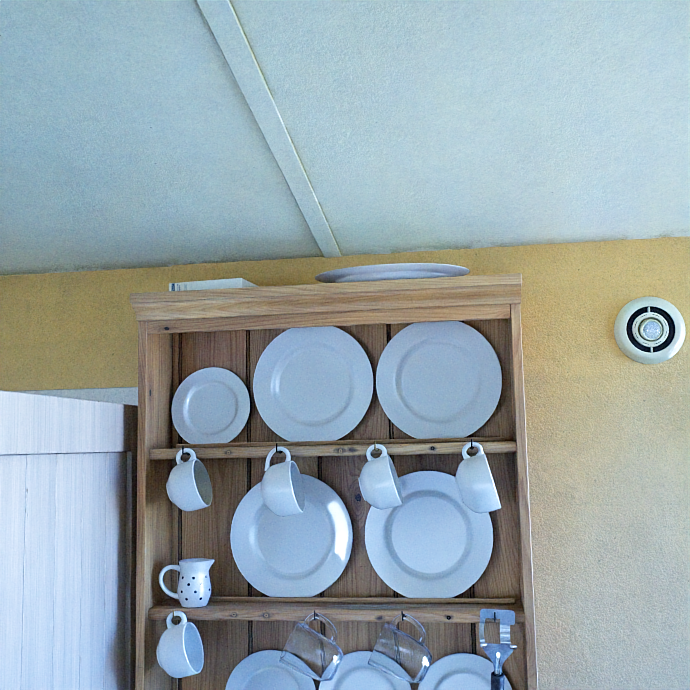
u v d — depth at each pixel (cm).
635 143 147.1
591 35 118.2
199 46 120.9
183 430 195.2
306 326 180.9
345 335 192.6
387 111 137.3
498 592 183.3
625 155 151.2
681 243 186.4
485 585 183.9
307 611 175.6
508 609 171.8
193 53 122.5
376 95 132.8
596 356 186.8
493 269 192.4
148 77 128.4
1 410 138.2
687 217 176.7
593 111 137.2
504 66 125.3
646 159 152.6
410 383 190.2
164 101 134.7
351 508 190.2
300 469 193.0
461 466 169.3
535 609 182.8
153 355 189.4
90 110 137.4
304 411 193.0
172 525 196.3
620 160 153.0
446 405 188.1
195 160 153.5
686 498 180.6
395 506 172.5
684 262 186.1
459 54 122.5
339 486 191.2
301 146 148.4
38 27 117.0
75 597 163.0
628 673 178.5
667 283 186.2
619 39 119.1
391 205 171.5
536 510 185.1
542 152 150.2
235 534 190.9
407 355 190.8
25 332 209.0
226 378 196.7
